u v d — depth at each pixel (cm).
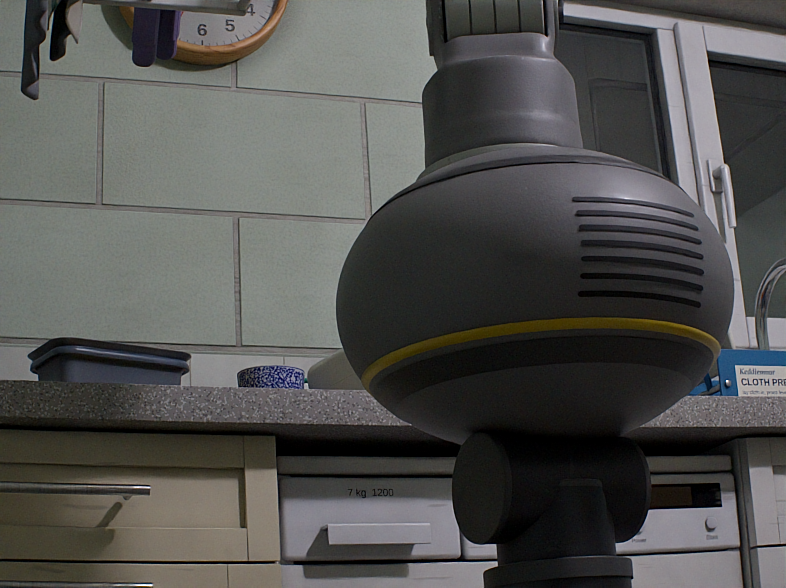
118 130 219.4
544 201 102.0
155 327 211.5
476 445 109.8
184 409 145.2
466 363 103.6
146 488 140.9
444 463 160.1
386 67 239.0
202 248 217.9
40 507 141.6
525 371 103.0
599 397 105.6
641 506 110.7
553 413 106.5
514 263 100.6
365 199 230.1
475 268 101.3
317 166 228.9
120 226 214.6
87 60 221.4
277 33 234.2
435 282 102.7
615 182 104.4
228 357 213.0
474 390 105.3
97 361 178.4
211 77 227.6
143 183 218.1
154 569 142.8
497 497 106.1
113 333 209.0
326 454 165.8
